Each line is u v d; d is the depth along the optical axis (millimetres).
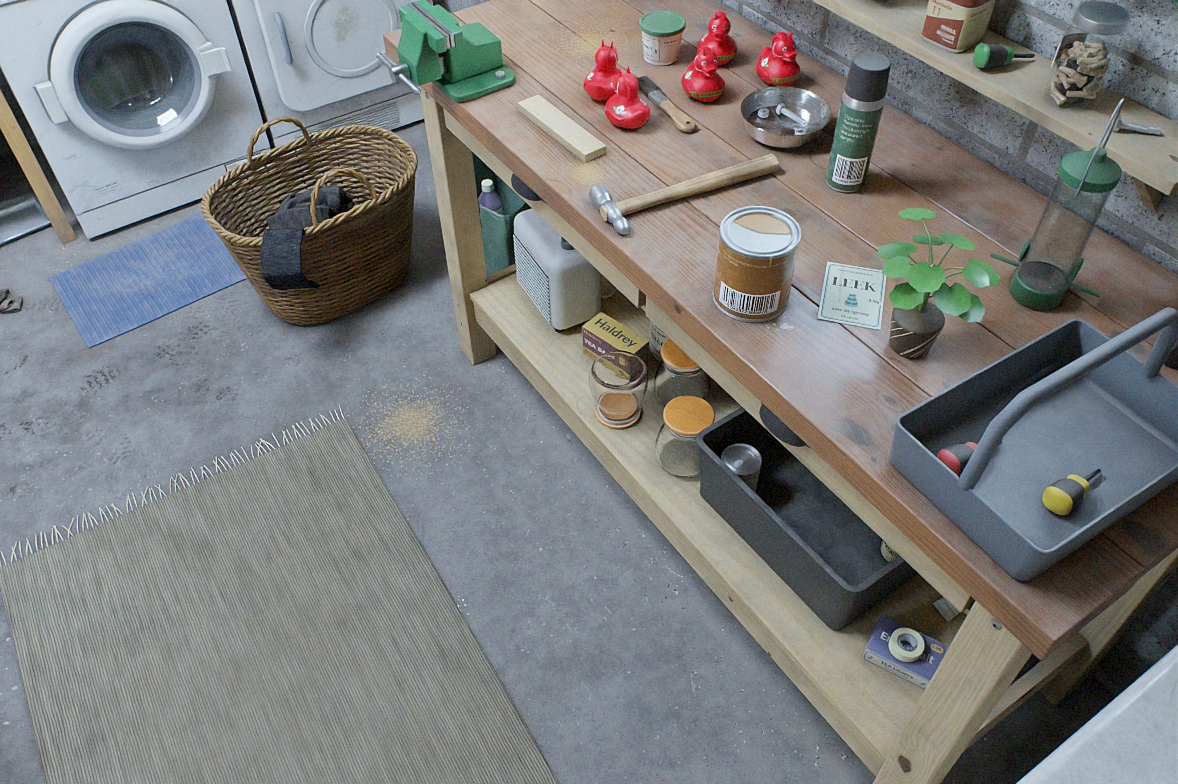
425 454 2305
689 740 1828
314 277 2453
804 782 1771
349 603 2032
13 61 2443
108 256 2813
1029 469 1141
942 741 1353
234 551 2125
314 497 2218
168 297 2693
